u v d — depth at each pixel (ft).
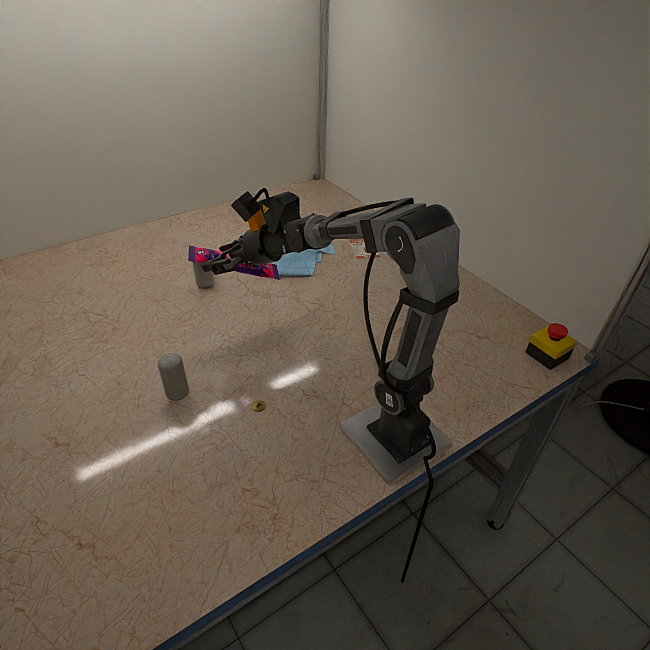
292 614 4.520
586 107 3.082
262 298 4.054
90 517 2.582
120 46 4.011
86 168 4.376
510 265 4.011
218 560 2.428
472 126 3.847
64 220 4.514
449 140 4.088
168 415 3.108
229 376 3.376
